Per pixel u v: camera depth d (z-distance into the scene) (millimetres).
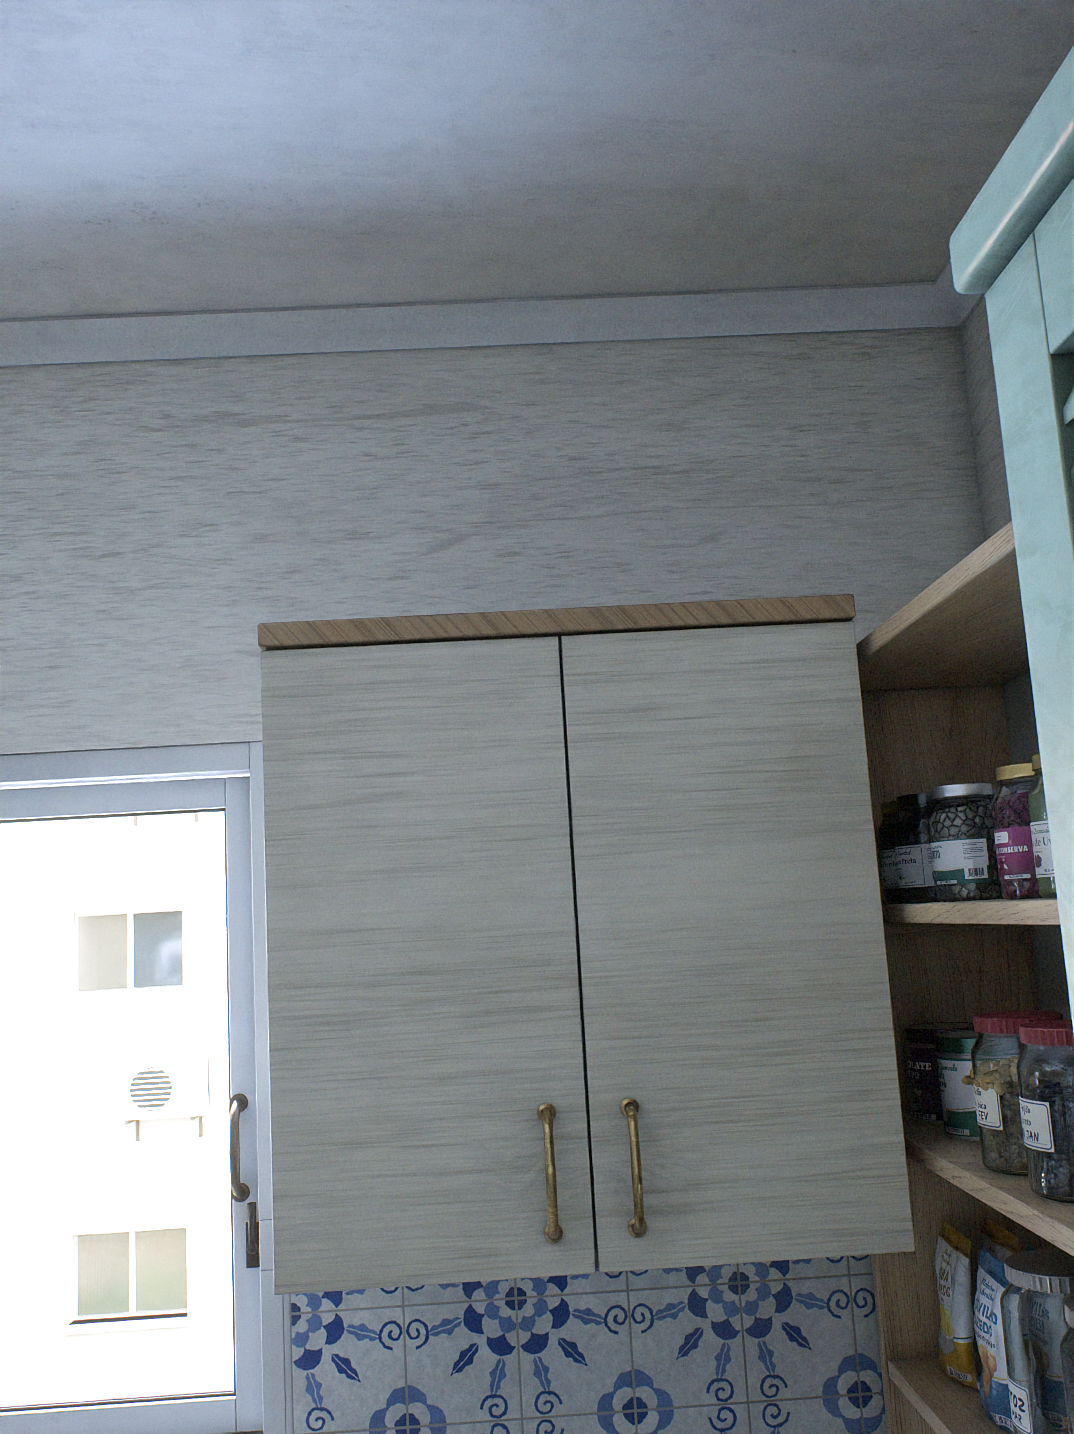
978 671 1713
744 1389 1699
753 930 1470
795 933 1471
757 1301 1717
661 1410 1692
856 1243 1418
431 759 1491
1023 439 547
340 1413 1680
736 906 1474
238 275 1774
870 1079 1447
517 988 1452
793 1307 1717
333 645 1514
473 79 1389
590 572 1874
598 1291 1714
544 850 1478
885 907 1587
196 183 1552
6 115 1404
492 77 1388
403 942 1457
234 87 1380
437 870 1471
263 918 1786
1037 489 535
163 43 1306
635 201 1647
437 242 1718
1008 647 1555
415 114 1444
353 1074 1432
